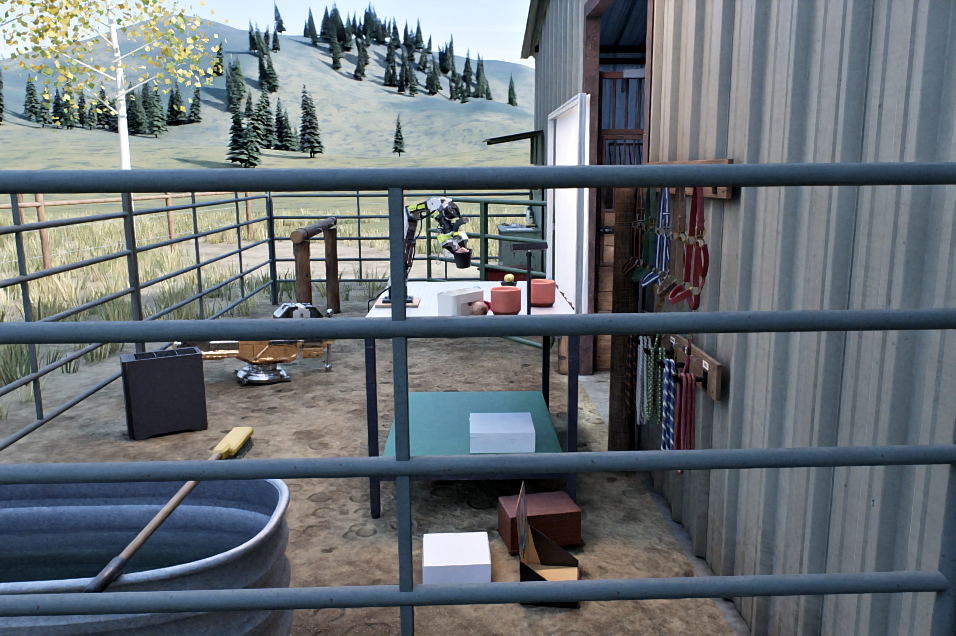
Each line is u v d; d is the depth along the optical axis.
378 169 1.229
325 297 9.495
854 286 1.869
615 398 3.865
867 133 1.801
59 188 1.213
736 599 2.687
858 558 1.856
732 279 2.684
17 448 4.325
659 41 3.543
